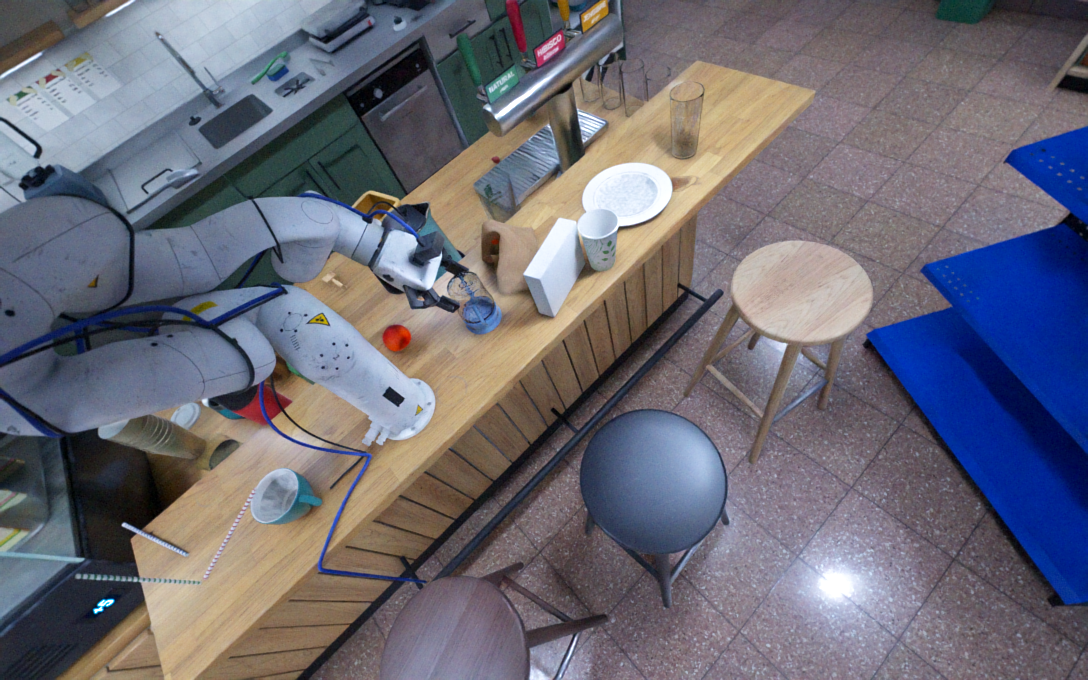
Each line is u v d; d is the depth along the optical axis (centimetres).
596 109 145.4
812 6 296.3
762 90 108.2
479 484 164.3
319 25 210.4
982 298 124.7
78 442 98.9
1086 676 118.4
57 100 190.7
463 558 149.4
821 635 135.3
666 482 98.1
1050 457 132.4
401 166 251.8
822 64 265.1
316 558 75.5
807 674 131.7
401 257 77.3
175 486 109.1
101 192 197.3
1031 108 213.7
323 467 84.2
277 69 218.3
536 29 256.5
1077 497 126.3
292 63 226.0
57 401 43.7
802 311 110.6
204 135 215.0
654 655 142.6
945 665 125.8
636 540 93.4
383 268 75.8
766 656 135.9
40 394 43.8
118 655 95.1
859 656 130.9
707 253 216.2
